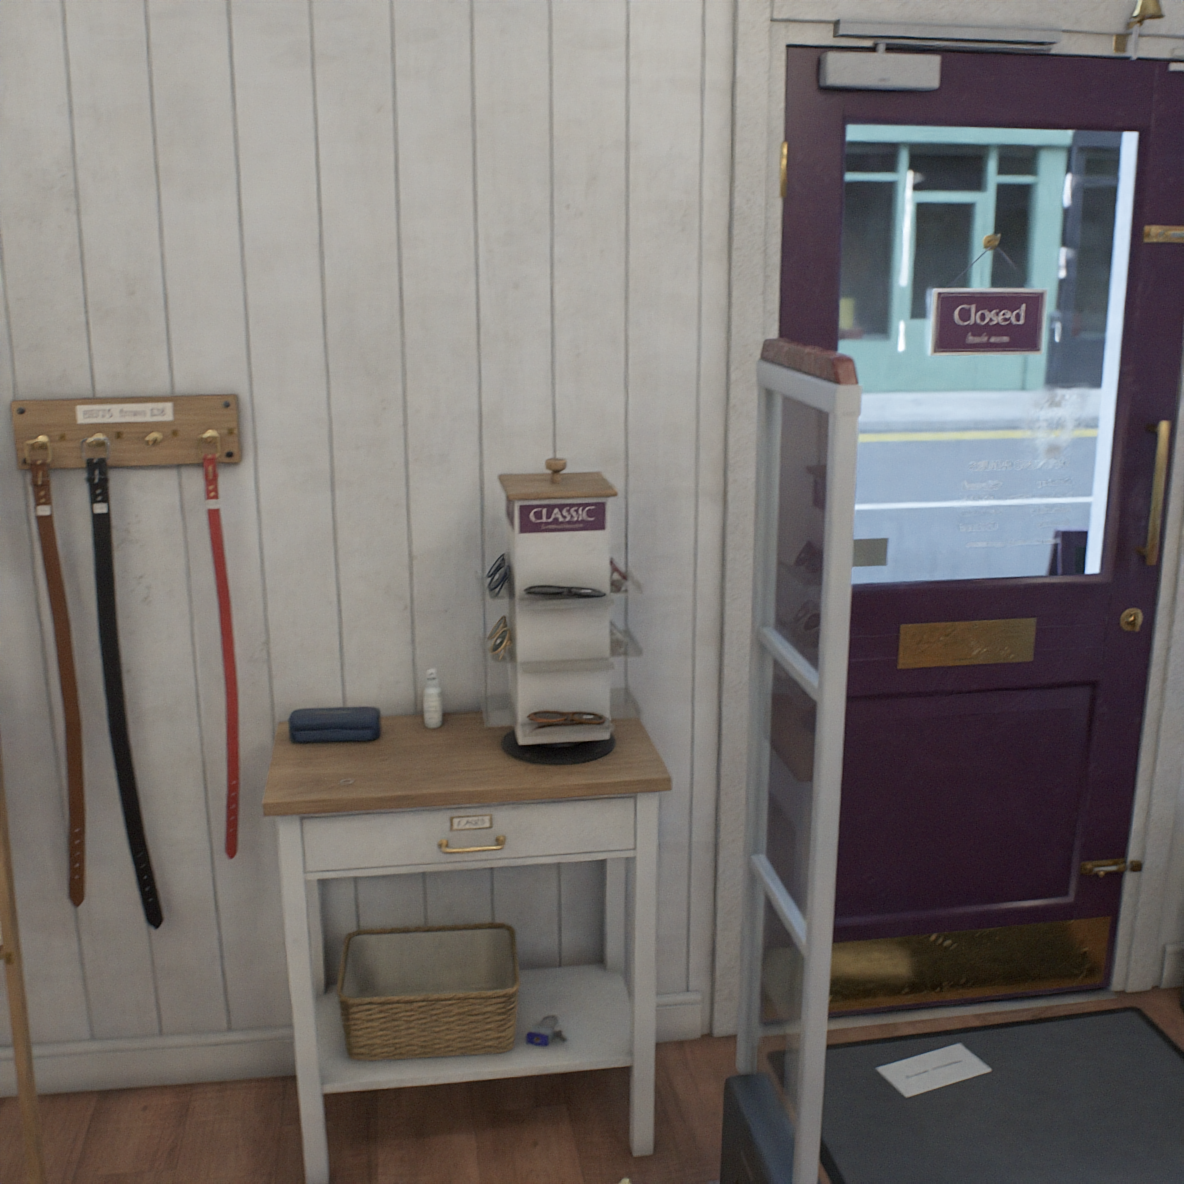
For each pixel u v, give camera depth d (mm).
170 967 2675
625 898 2793
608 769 2325
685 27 2359
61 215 2280
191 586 2483
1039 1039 2860
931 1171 2453
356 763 2355
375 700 2595
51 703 2500
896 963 2937
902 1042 2859
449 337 2438
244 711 2560
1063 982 3022
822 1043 1930
